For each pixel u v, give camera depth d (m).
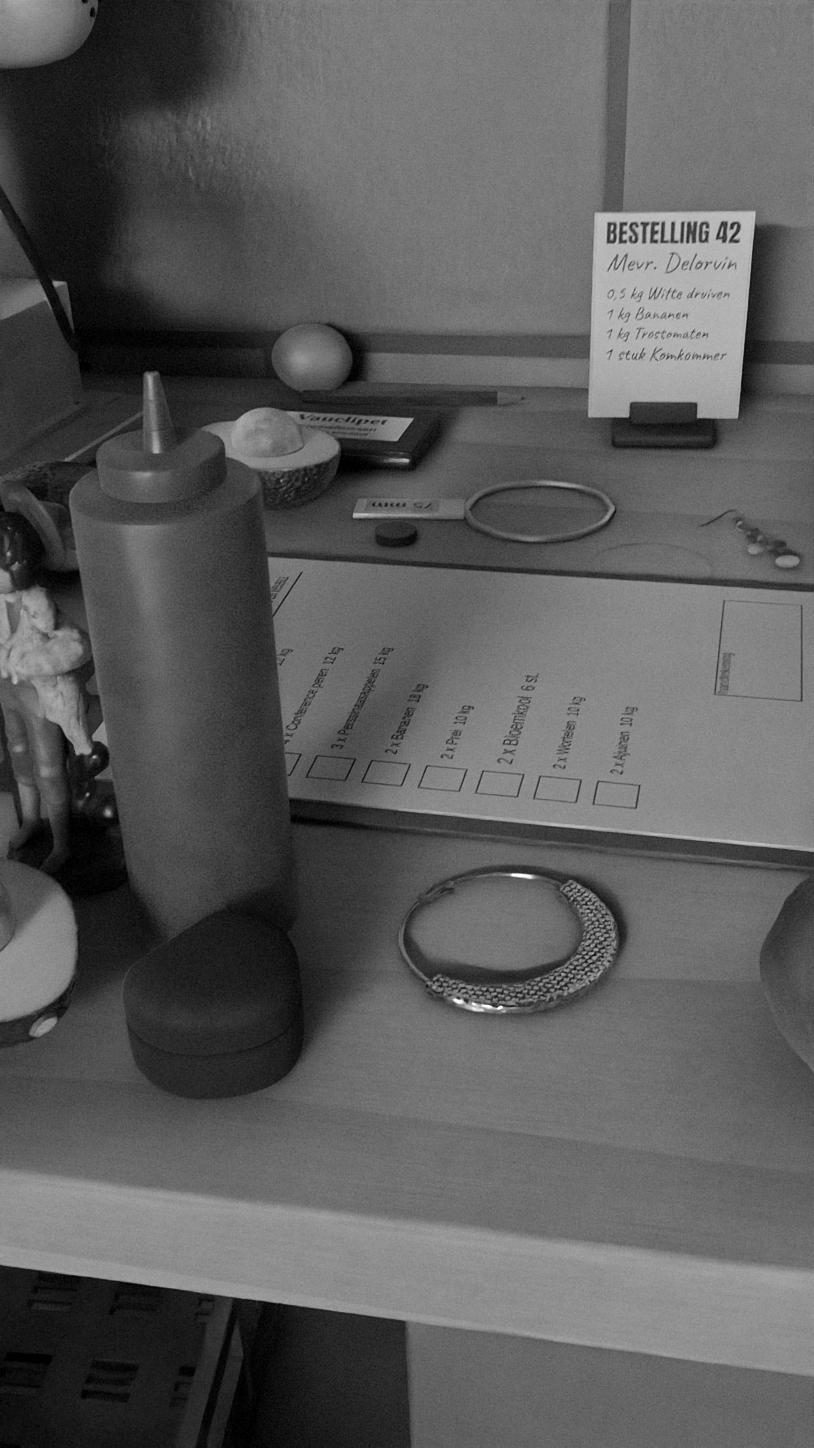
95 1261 0.430
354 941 0.502
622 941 0.498
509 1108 0.435
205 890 0.476
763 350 0.963
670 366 0.879
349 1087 0.444
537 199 0.939
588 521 0.797
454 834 0.551
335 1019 0.470
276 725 0.469
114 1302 1.183
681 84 0.891
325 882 0.531
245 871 0.477
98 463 0.423
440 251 0.967
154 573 0.419
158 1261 0.425
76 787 0.519
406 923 0.506
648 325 0.868
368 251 0.975
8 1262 0.438
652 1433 0.465
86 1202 0.417
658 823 0.548
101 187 0.986
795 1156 0.416
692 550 0.761
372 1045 0.459
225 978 0.433
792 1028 0.415
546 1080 0.444
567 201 0.937
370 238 0.971
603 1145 0.422
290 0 0.906
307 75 0.927
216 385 1.012
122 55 0.940
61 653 0.472
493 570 0.741
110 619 0.432
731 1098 0.436
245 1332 1.062
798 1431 0.452
